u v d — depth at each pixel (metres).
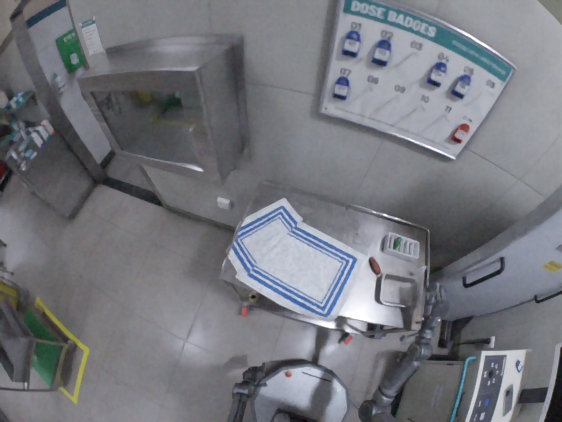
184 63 0.484
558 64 0.182
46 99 1.000
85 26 0.483
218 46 0.548
